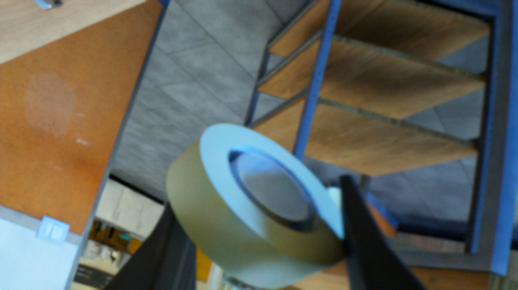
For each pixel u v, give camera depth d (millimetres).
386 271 81
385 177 2420
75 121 1282
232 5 1466
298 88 1404
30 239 1198
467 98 1460
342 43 1104
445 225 2811
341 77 1252
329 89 1340
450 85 1095
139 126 3248
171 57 1988
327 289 1011
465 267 465
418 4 1104
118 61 1382
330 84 1310
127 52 1405
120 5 293
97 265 6560
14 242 1166
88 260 6446
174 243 117
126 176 5711
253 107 1514
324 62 1070
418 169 2156
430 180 2226
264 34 1557
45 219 1217
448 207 2487
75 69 1276
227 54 1782
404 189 2484
